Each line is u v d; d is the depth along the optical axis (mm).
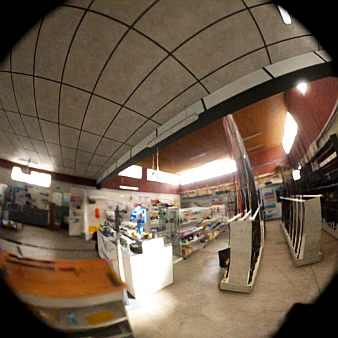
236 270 1108
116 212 1287
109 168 4814
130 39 754
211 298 944
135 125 2379
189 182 11542
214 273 1642
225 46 806
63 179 5231
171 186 11527
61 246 2250
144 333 379
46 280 266
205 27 609
